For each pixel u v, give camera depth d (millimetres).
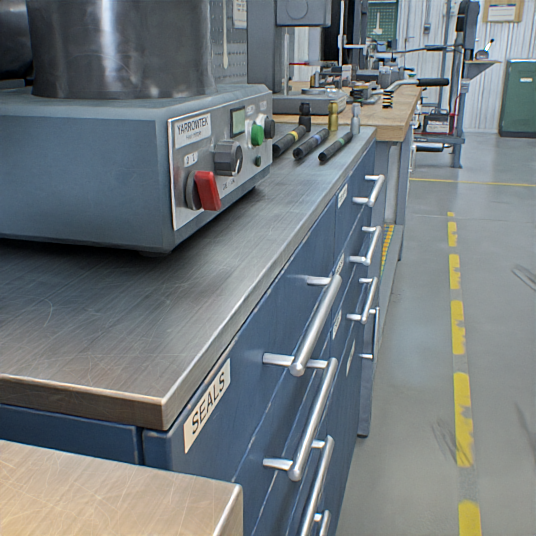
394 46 6255
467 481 1618
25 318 429
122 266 529
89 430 351
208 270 520
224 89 705
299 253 655
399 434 1814
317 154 1061
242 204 732
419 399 1992
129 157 508
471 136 7605
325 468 739
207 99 595
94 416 347
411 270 3122
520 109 7322
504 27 7490
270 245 584
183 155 526
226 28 2093
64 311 440
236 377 460
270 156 812
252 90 732
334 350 1022
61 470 277
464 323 2532
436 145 6012
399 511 1515
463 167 5708
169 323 421
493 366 2196
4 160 541
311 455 878
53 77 591
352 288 1213
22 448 291
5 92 659
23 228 559
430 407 1948
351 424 1469
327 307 634
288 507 729
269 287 546
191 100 570
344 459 1374
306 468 839
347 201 1013
